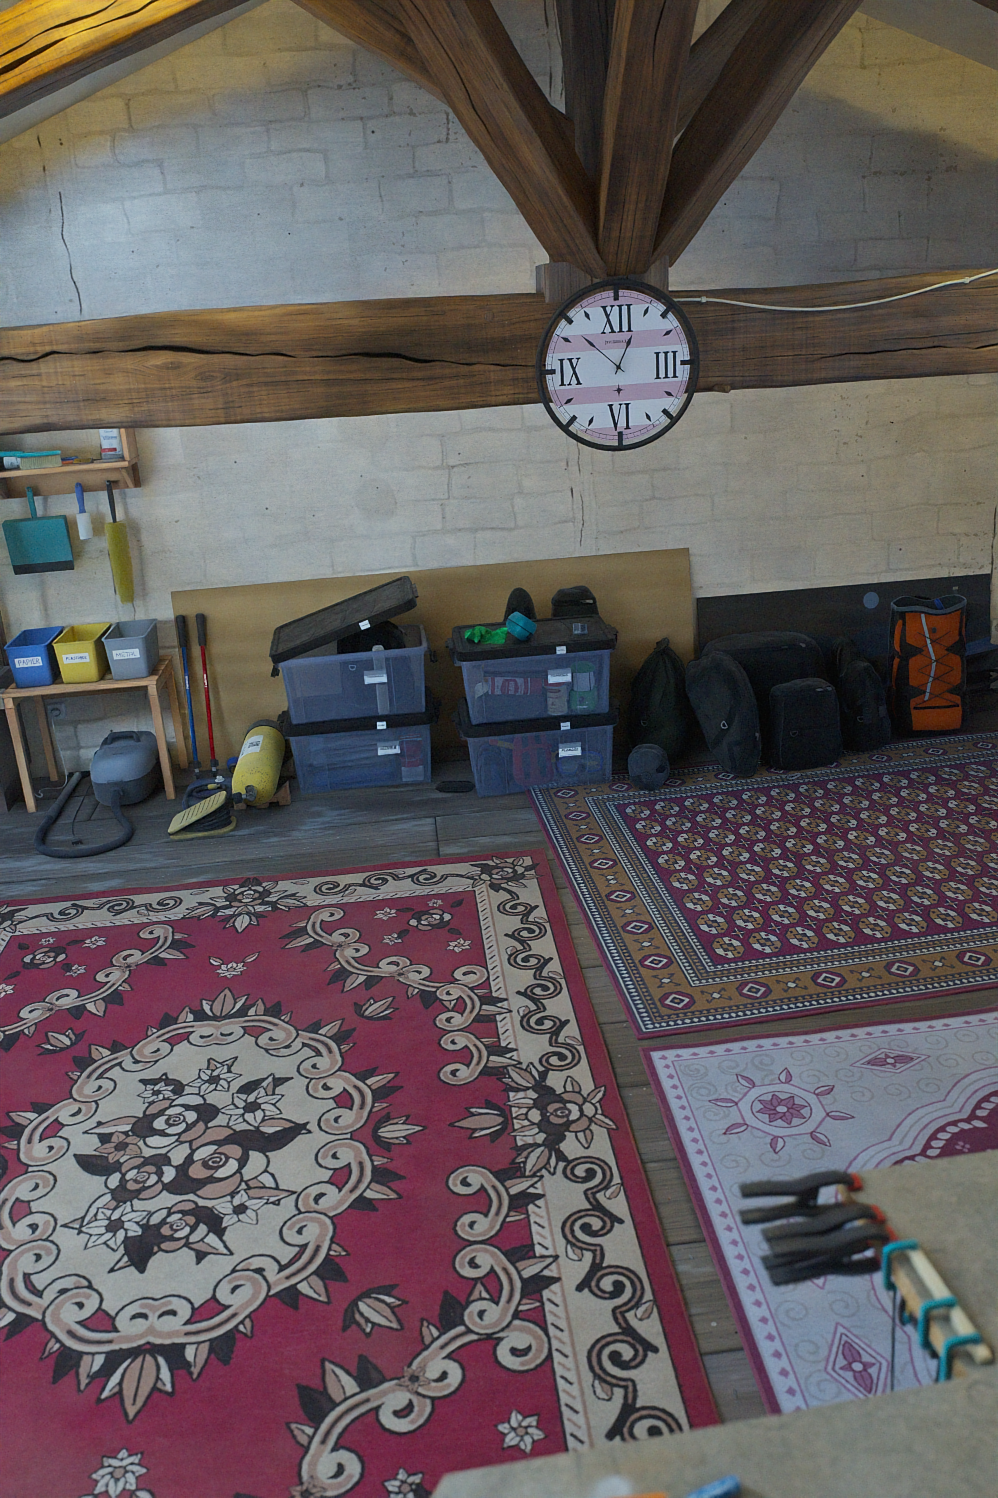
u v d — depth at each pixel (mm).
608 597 5130
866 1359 2071
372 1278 2334
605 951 3468
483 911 3752
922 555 5235
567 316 3086
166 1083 2995
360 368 3120
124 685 4685
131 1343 2215
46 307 4588
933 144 4669
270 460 4856
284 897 3937
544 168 2805
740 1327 2156
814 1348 2101
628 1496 1022
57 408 3081
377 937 3641
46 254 4527
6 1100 2968
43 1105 2939
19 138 4387
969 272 3188
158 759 4976
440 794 4713
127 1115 2880
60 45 2840
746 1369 2079
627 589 5129
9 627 4988
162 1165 2696
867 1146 2595
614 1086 2863
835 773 4620
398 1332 2202
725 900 3710
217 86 4390
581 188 2919
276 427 4815
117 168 4453
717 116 2829
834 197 4714
